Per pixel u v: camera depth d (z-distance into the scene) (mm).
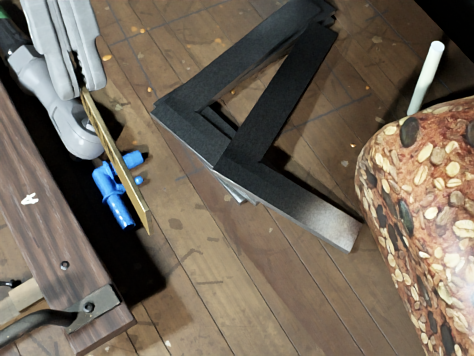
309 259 504
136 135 560
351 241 501
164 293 492
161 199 530
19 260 506
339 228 504
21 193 478
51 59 308
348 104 572
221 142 534
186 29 616
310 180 536
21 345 473
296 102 573
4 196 477
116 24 622
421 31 612
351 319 480
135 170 544
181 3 633
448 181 401
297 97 550
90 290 441
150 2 635
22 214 470
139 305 488
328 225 503
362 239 511
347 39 607
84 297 439
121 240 514
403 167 422
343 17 621
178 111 550
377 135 449
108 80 589
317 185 534
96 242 513
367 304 485
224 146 532
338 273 498
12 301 453
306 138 556
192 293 492
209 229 517
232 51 579
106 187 518
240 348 471
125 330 440
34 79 550
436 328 414
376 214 474
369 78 585
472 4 1790
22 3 305
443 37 608
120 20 624
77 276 446
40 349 472
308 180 536
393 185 424
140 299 491
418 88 524
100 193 534
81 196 533
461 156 409
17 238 460
